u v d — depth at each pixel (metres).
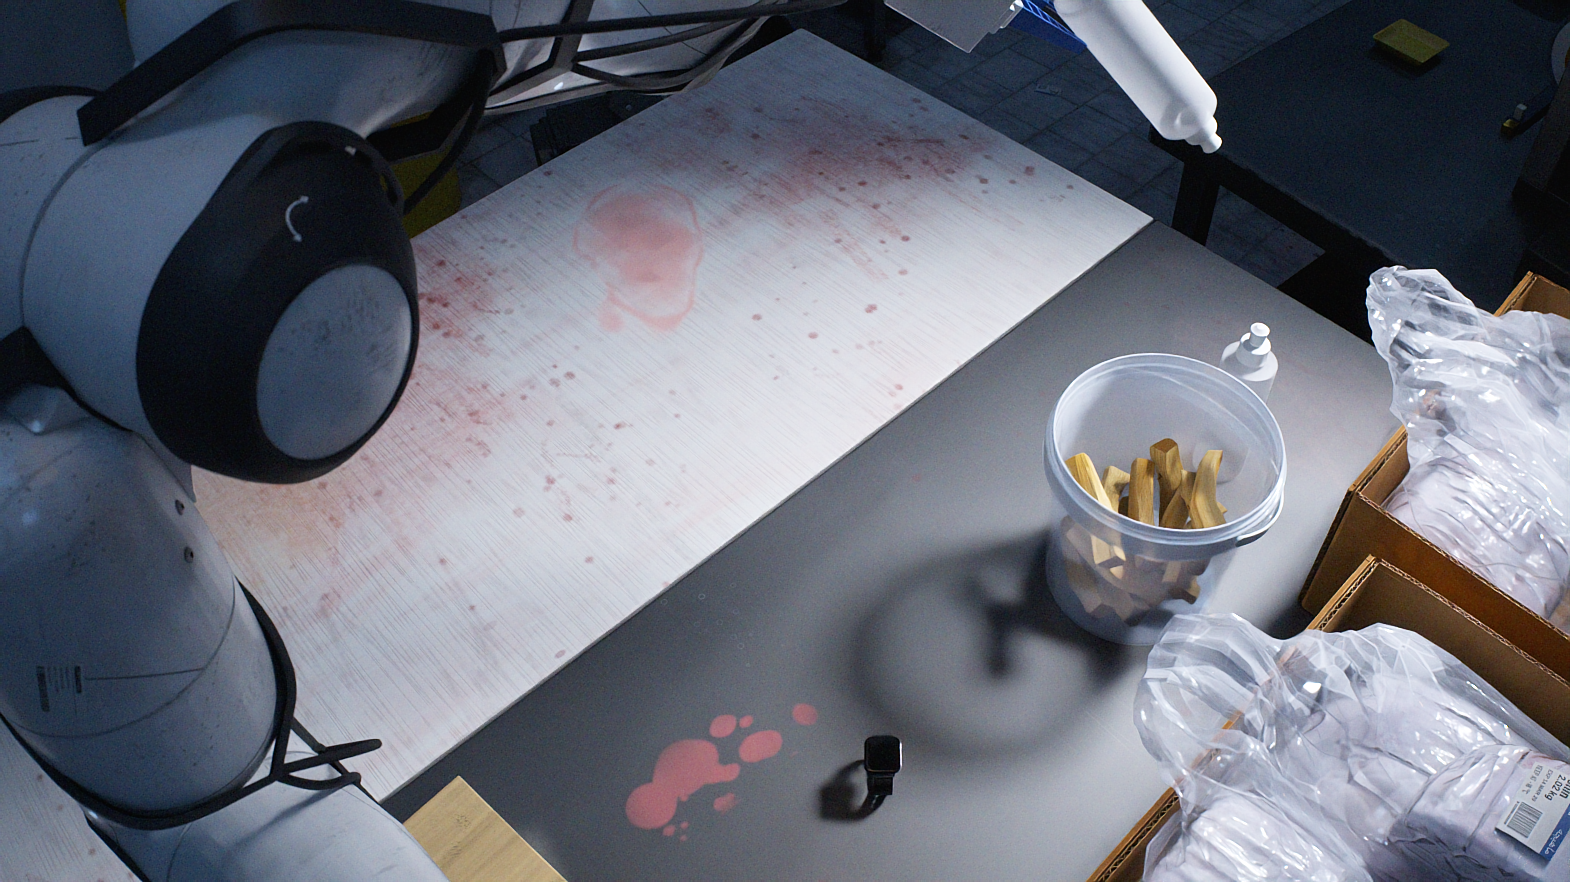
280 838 0.551
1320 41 1.679
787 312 1.344
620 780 0.995
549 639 1.085
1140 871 0.889
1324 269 2.133
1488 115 1.561
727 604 1.104
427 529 1.169
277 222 0.367
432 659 1.075
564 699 1.046
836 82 1.629
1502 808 0.722
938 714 1.025
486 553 1.148
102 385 0.382
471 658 1.074
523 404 1.270
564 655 1.074
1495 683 0.882
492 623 1.098
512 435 1.243
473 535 1.163
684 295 1.367
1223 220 2.721
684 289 1.373
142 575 0.415
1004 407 1.244
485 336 1.337
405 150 0.492
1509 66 1.641
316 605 1.115
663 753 1.010
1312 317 1.314
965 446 1.213
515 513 1.178
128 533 0.407
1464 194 1.450
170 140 0.389
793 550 1.140
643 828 0.967
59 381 0.392
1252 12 3.310
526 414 1.261
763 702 1.039
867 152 1.525
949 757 0.999
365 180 0.404
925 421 1.236
